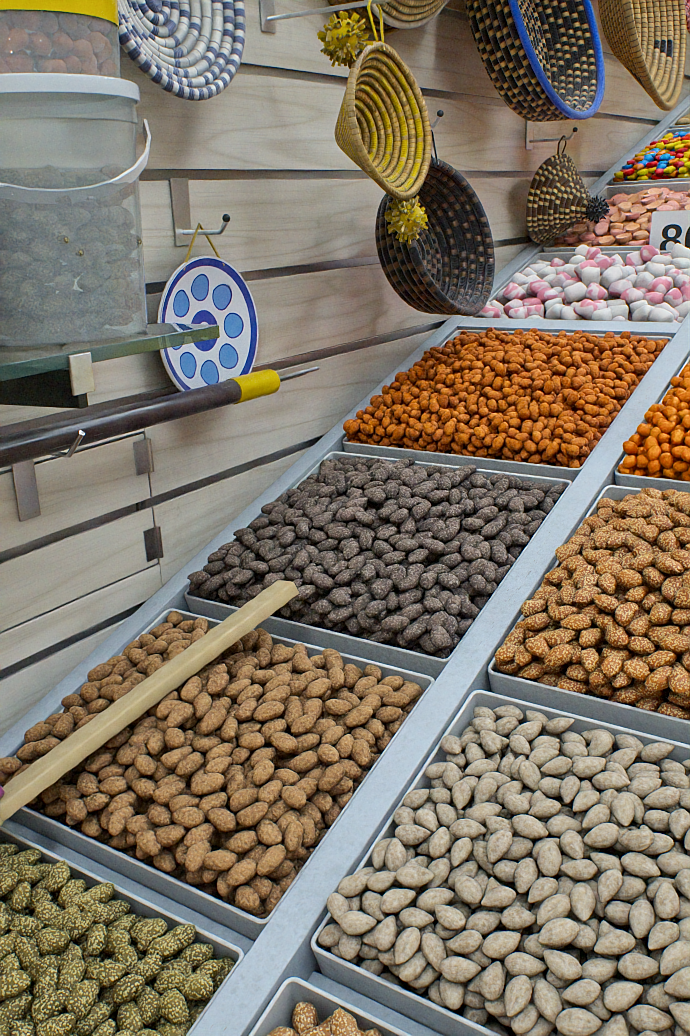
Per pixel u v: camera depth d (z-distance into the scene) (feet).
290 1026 2.029
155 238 3.067
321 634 2.950
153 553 3.250
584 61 4.607
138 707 2.539
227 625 2.740
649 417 3.426
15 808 2.356
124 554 3.147
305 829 2.255
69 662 3.016
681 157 5.906
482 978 1.848
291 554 3.164
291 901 2.139
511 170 5.066
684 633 2.429
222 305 3.285
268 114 3.429
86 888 2.377
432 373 4.046
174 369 3.095
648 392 3.679
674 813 2.027
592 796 2.096
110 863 2.448
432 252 4.066
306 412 3.865
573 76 4.624
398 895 2.023
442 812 2.226
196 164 3.171
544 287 4.661
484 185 4.842
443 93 4.463
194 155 3.158
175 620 3.134
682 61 5.471
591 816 2.057
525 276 4.914
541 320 4.464
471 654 2.678
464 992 1.879
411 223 3.283
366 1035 1.868
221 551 3.314
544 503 3.256
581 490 3.229
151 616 3.178
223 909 2.198
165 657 2.893
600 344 3.957
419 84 4.217
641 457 3.249
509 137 4.995
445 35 4.339
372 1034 1.865
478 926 1.931
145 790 2.400
